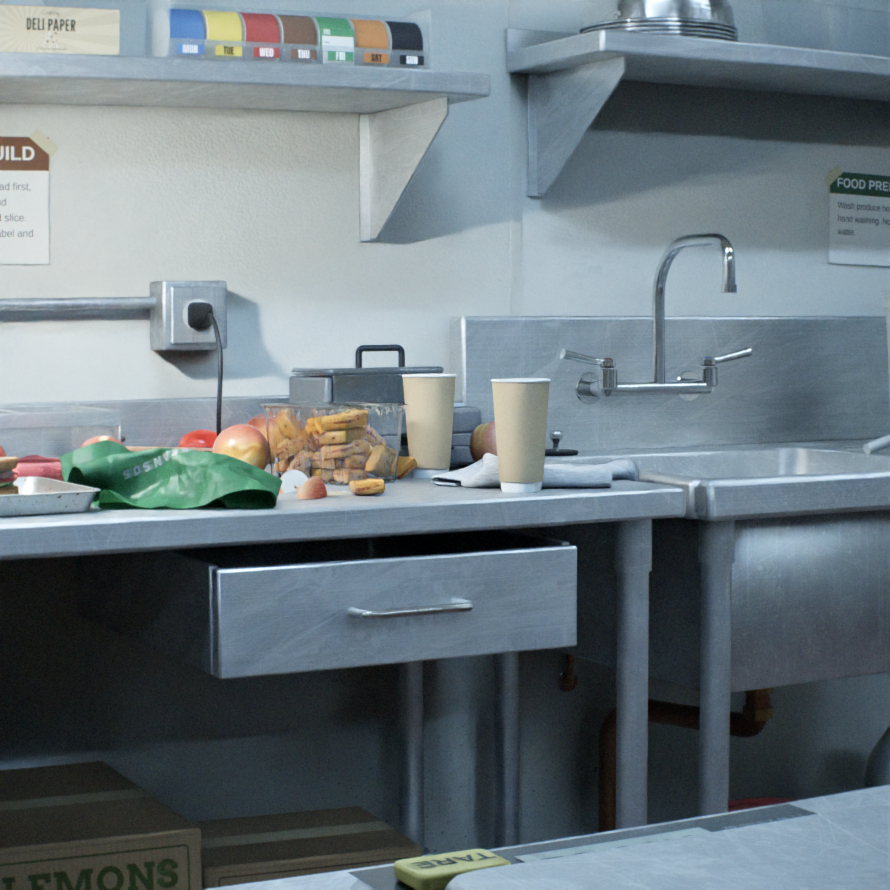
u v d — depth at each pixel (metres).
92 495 2.222
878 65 3.213
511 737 3.150
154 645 2.428
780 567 2.731
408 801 3.128
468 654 2.383
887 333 3.242
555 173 3.210
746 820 0.697
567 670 3.341
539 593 2.423
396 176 3.033
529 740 3.332
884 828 0.628
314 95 2.845
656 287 3.227
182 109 2.974
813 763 3.624
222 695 3.067
